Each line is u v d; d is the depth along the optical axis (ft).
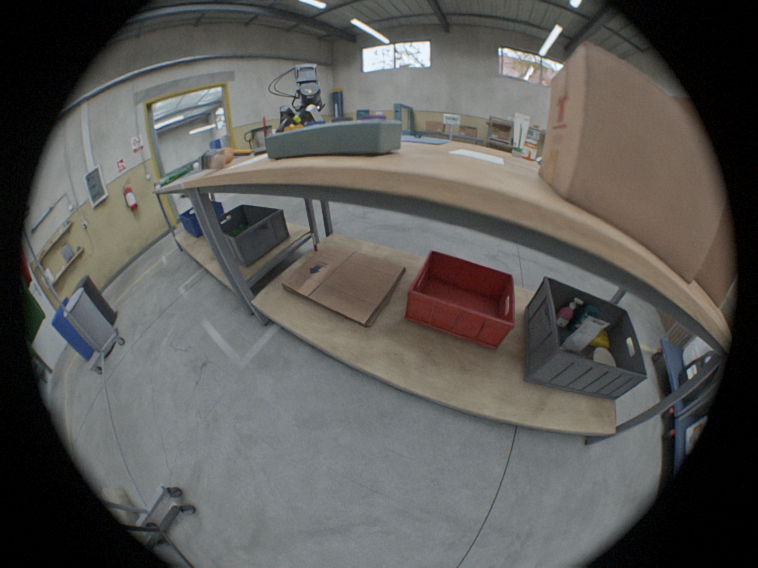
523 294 2.984
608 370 1.109
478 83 9.352
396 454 1.906
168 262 5.213
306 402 2.431
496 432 1.960
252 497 1.186
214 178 1.136
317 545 0.801
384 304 2.856
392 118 14.194
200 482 1.053
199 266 4.913
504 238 0.675
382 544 0.886
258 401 2.342
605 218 0.413
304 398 2.475
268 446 1.847
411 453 1.906
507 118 9.746
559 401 1.549
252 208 4.514
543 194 0.522
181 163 22.183
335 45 10.504
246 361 2.832
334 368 2.873
